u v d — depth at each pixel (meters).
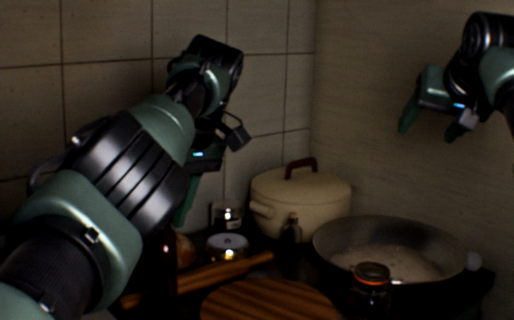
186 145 0.506
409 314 0.912
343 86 1.345
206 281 0.964
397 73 1.213
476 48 0.590
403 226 1.186
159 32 1.077
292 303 0.865
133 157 0.387
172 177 0.405
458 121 0.629
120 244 0.337
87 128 0.445
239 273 1.018
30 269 0.274
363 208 1.349
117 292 0.338
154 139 0.431
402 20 1.180
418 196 1.215
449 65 0.693
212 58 0.664
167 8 1.078
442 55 1.116
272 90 1.329
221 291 0.895
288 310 0.843
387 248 1.123
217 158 0.762
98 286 0.319
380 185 1.297
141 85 1.075
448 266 1.046
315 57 1.404
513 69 0.536
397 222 1.194
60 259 0.292
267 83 1.313
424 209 1.207
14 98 0.901
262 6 1.250
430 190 1.187
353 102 1.327
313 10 1.370
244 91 1.267
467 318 1.043
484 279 1.040
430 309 0.928
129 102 1.064
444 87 0.697
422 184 1.202
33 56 0.909
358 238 1.183
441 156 1.154
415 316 0.906
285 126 1.387
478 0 1.030
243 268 1.022
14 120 0.910
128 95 1.060
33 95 0.925
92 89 1.003
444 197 1.161
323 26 1.367
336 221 1.175
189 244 1.062
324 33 1.368
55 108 0.959
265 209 1.177
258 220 1.224
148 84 1.086
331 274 1.059
